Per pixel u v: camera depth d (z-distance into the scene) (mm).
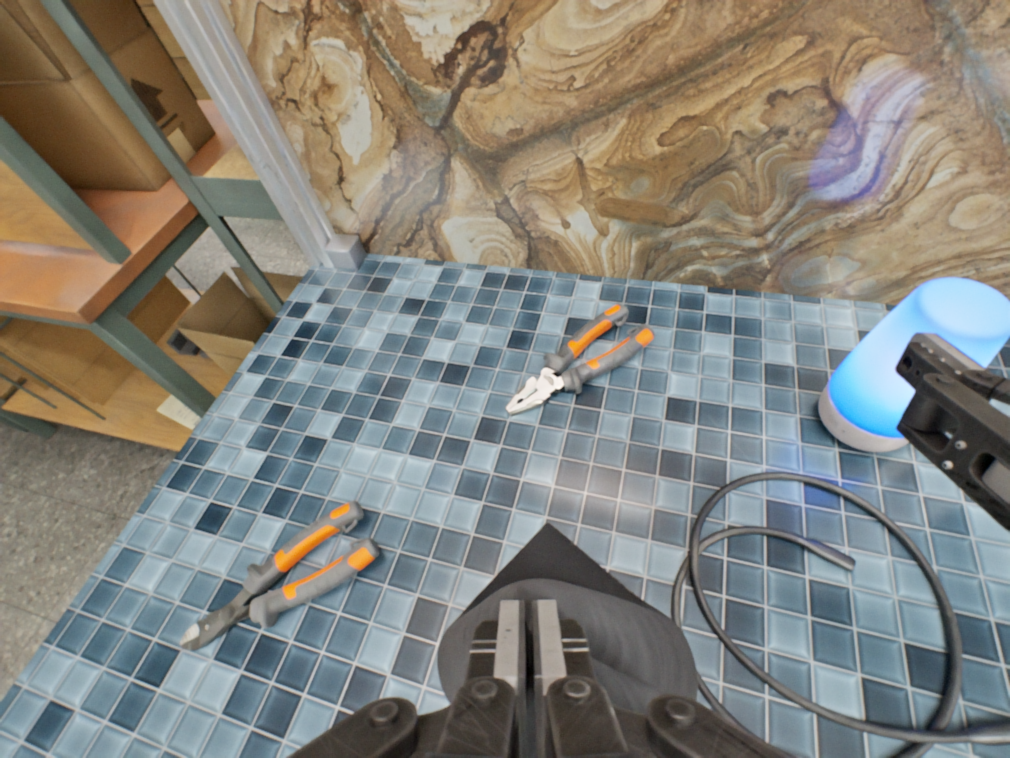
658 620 335
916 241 490
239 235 2306
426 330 625
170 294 1686
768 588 407
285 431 561
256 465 539
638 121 468
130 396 1537
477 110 502
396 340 621
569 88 460
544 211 582
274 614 431
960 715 345
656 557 432
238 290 1468
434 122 526
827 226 503
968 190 439
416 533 471
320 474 522
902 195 458
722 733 83
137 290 831
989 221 456
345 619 434
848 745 344
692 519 447
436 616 426
